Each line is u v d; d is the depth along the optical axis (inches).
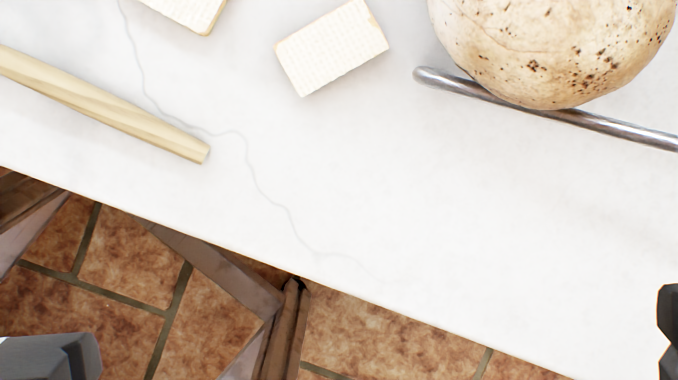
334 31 17.90
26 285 56.41
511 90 15.74
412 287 19.51
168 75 18.71
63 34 18.58
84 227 55.65
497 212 19.16
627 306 19.51
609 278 19.40
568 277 19.41
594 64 15.12
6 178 39.40
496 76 15.66
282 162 19.02
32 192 40.02
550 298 19.50
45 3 18.47
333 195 19.14
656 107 18.68
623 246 19.26
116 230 55.66
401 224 19.24
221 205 19.22
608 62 15.15
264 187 19.13
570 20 14.81
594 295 19.48
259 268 55.99
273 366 42.61
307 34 17.91
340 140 18.91
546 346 19.71
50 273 56.33
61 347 4.30
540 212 19.14
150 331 56.89
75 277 56.36
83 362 4.40
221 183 19.13
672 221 19.14
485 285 19.47
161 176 19.12
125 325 56.84
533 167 18.96
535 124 18.78
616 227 19.18
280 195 19.16
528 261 19.35
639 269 19.35
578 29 14.84
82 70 18.71
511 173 18.99
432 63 18.57
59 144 19.02
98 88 18.34
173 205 19.24
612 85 15.64
